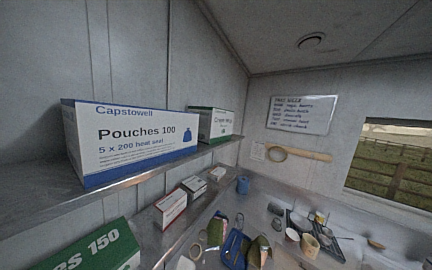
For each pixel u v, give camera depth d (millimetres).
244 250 821
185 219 484
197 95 710
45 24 248
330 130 1115
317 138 1176
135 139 239
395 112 895
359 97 993
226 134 685
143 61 422
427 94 813
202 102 765
